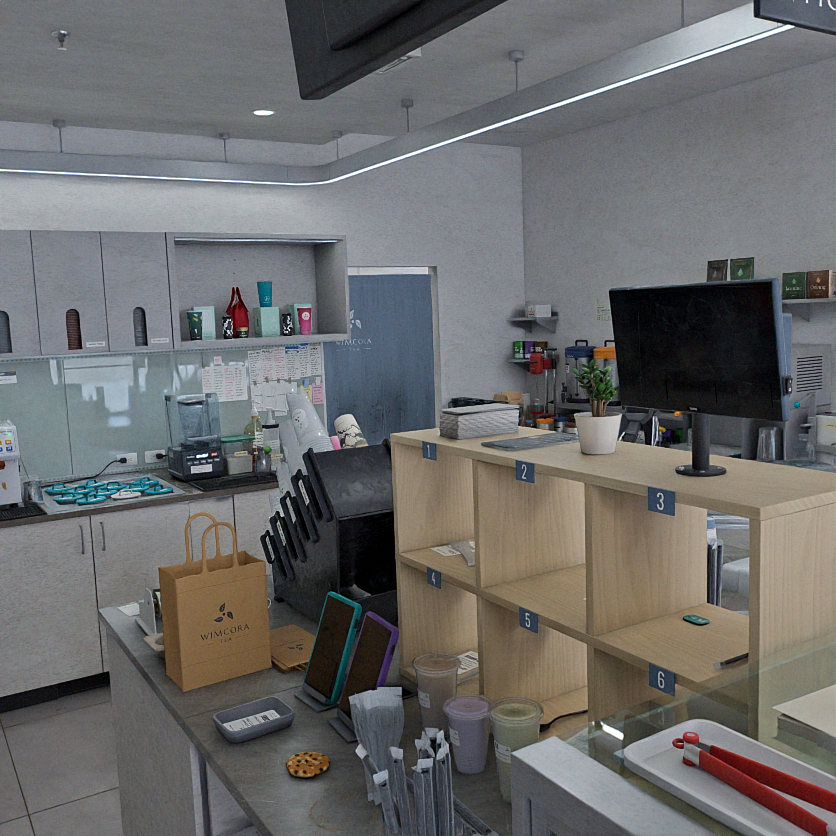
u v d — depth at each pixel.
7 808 3.199
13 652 3.937
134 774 2.436
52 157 4.531
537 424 5.447
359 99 4.351
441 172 5.957
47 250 4.290
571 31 3.401
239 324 5.034
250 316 5.299
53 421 4.761
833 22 1.735
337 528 2.223
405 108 4.580
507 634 1.786
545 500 1.811
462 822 1.435
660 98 4.953
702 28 2.804
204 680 2.040
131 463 4.997
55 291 4.325
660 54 2.960
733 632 1.461
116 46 3.375
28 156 4.471
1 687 3.922
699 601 1.599
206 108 4.418
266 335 5.006
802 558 1.212
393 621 2.364
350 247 5.639
